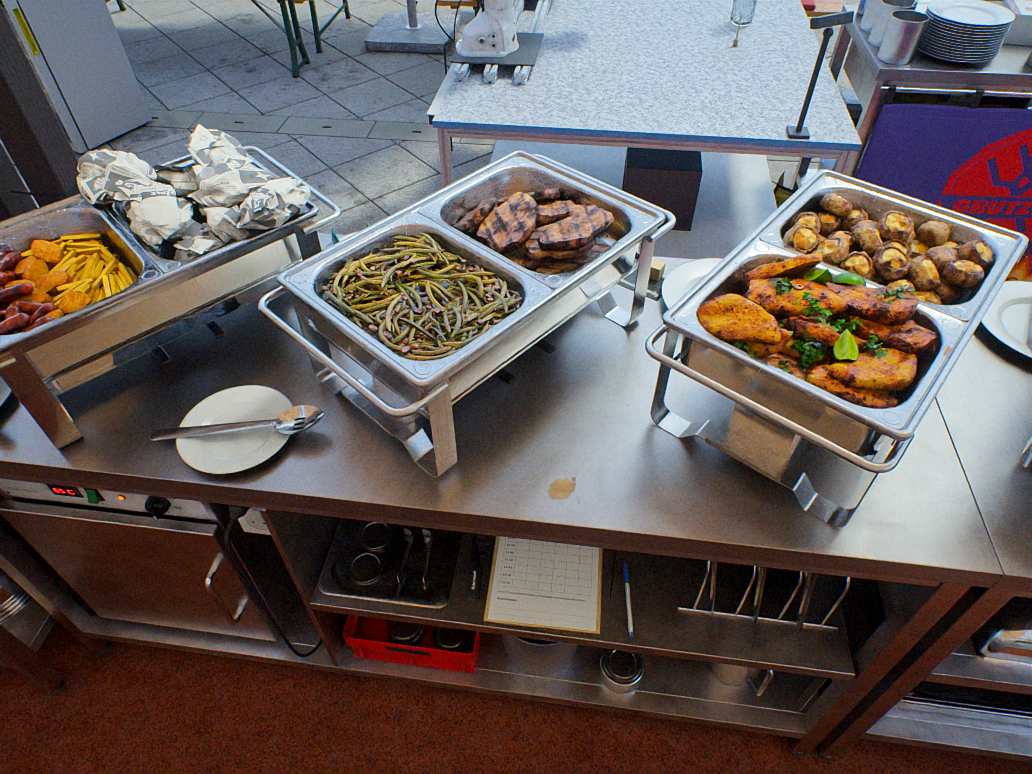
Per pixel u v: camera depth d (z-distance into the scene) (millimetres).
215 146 1264
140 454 1127
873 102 2304
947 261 1095
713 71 2424
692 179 2527
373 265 1117
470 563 1417
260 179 1218
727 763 1588
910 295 993
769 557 1009
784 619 1334
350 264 1115
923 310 1003
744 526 1016
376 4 5227
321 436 1148
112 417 1184
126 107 3746
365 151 3638
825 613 1349
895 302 974
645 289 1278
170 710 1688
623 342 1296
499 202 1216
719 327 985
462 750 1616
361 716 1672
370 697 1702
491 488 1070
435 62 4444
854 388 930
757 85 2339
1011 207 2474
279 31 4865
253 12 5147
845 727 1455
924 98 2488
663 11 2848
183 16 5108
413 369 934
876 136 2352
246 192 1196
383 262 1130
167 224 1134
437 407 968
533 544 1461
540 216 1176
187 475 1096
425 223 1179
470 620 1350
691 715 1525
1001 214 2497
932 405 1175
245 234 1185
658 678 1581
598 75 2415
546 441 1133
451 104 2272
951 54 2185
